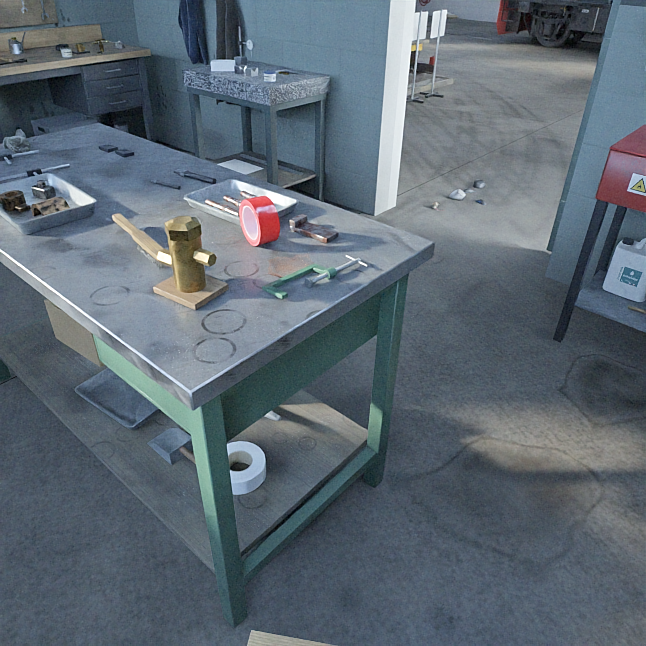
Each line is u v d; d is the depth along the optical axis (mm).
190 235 1027
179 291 1098
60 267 1201
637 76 2341
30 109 4161
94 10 4226
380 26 3059
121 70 3917
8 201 1430
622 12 2277
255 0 3575
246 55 3839
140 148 1919
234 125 4237
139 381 1259
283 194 1580
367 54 3191
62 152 1872
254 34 3707
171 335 999
